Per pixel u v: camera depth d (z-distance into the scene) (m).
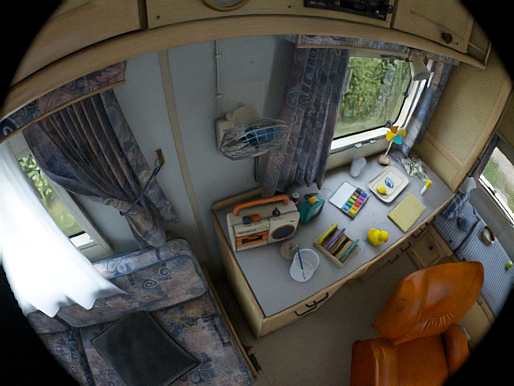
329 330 1.320
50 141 0.389
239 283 0.927
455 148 1.041
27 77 0.164
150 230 0.729
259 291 0.753
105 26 0.180
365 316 1.371
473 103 0.832
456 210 1.289
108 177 0.562
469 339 1.020
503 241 1.223
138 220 0.689
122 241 0.863
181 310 0.968
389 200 1.028
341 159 1.112
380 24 0.338
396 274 1.578
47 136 0.379
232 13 0.246
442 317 0.874
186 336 0.886
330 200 1.026
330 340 1.271
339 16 0.302
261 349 1.235
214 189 0.909
